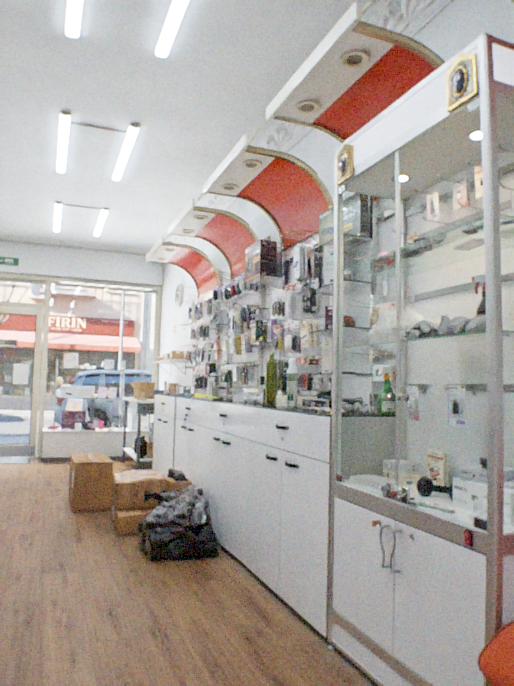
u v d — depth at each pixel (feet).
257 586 9.655
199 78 11.208
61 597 8.836
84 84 11.484
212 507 12.658
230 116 12.824
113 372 37.169
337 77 7.603
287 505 8.819
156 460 18.990
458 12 7.707
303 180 10.979
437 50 8.133
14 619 7.909
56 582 9.499
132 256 26.805
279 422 9.307
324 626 7.458
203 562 10.906
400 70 7.308
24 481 18.915
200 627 7.920
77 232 23.233
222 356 17.233
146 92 11.796
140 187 17.697
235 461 11.249
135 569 10.355
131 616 8.218
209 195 18.126
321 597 7.590
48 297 25.521
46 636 7.422
